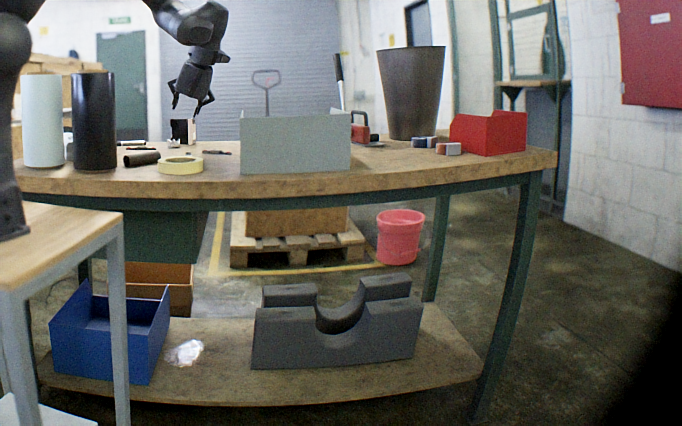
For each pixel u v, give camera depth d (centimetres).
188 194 92.8
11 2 79.8
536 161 71.8
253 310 177.4
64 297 200.9
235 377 106.7
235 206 93.7
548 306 109.4
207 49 126.3
